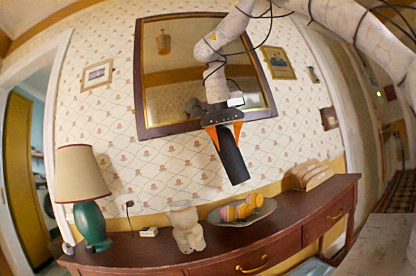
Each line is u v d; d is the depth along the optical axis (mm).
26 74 607
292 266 708
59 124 581
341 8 130
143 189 639
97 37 686
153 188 649
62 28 630
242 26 369
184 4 838
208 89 503
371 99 1224
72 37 646
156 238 499
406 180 840
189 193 675
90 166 423
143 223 614
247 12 324
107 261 304
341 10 133
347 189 465
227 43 427
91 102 640
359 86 1169
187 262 327
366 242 161
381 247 115
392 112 1282
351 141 965
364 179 965
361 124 1052
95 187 403
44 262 695
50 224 1152
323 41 1119
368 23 107
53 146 547
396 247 83
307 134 846
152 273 315
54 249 872
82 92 631
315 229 430
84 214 371
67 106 604
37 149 1659
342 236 808
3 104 503
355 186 506
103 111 649
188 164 694
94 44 677
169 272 326
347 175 571
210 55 449
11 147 744
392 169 993
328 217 442
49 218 1183
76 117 612
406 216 117
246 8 313
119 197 610
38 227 880
